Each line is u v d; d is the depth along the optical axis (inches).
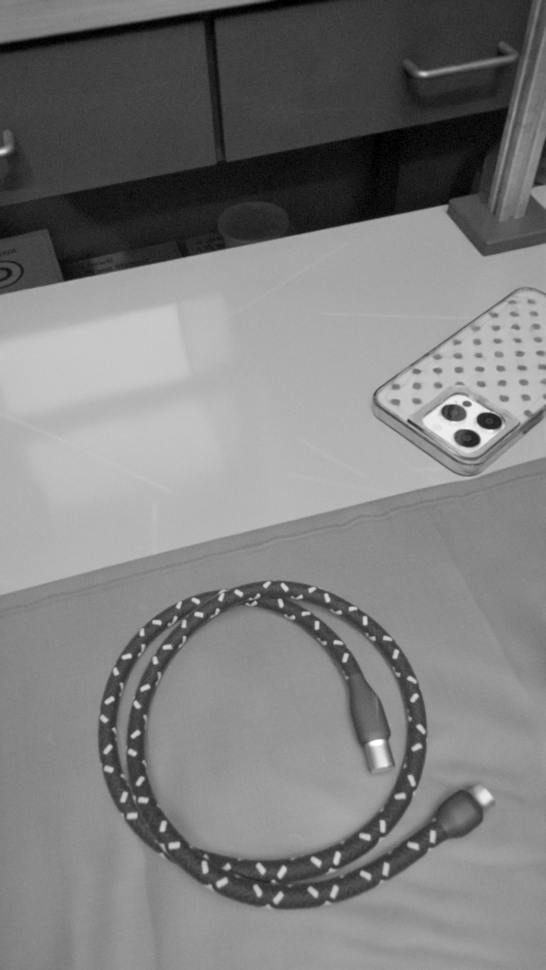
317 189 55.38
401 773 10.94
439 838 10.21
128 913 10.08
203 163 24.30
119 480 15.12
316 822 10.74
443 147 56.07
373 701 11.42
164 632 12.81
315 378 16.86
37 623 13.02
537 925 9.82
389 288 18.92
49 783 11.24
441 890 10.12
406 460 15.17
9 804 11.06
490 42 24.26
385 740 11.10
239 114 23.44
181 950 9.78
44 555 13.99
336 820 10.75
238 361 17.34
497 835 10.54
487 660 12.26
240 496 14.73
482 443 14.89
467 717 11.65
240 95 23.00
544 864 10.28
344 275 19.36
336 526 14.13
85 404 16.60
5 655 12.64
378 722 11.21
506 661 12.22
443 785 11.01
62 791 11.16
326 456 15.33
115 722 11.61
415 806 10.83
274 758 11.35
